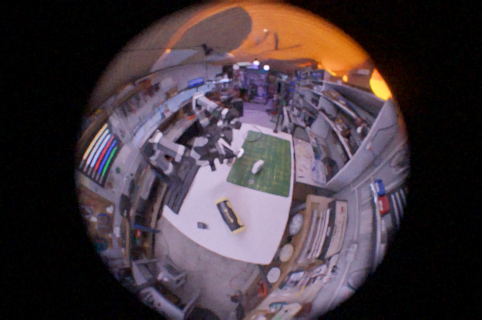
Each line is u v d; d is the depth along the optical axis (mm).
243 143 824
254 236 424
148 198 972
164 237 796
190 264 577
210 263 698
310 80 651
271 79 3684
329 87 311
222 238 415
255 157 736
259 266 623
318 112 786
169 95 842
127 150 432
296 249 309
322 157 771
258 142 831
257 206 534
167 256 495
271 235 418
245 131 930
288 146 809
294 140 984
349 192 351
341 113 432
